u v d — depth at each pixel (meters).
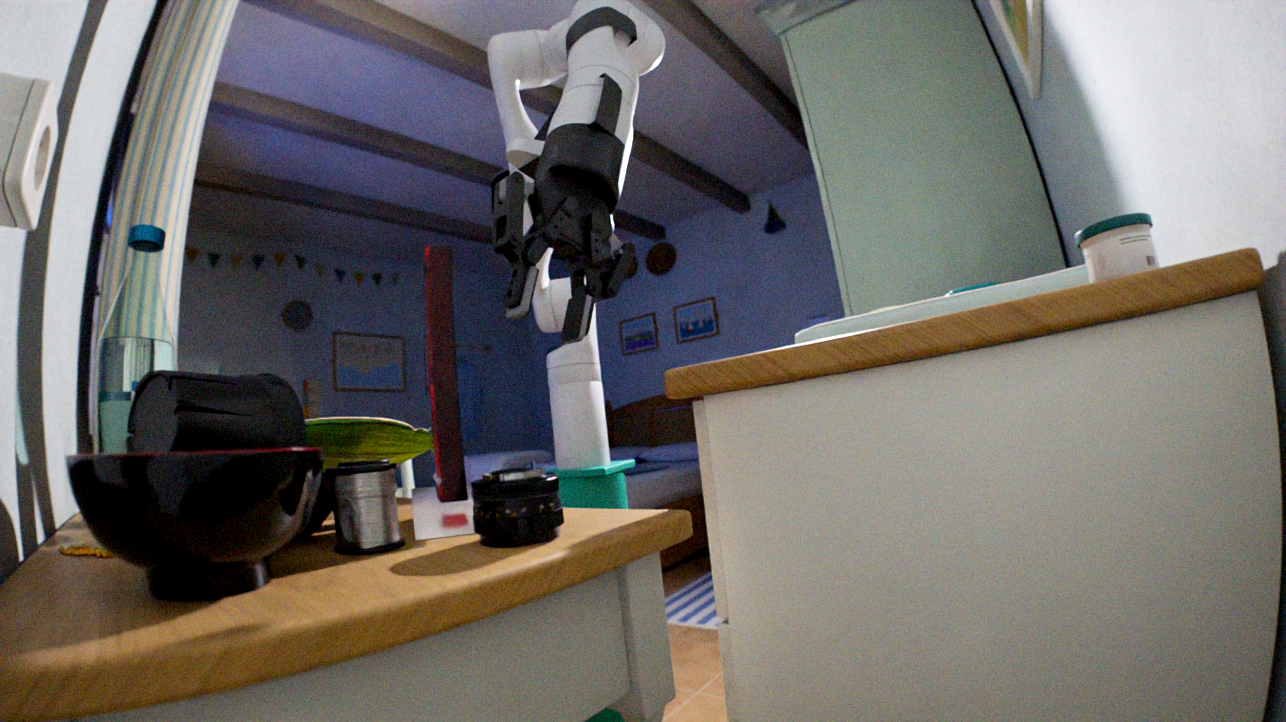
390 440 0.532
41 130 0.162
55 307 0.398
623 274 0.450
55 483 0.388
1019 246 1.072
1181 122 0.295
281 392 0.368
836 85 1.369
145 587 0.196
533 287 0.380
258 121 2.032
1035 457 0.314
